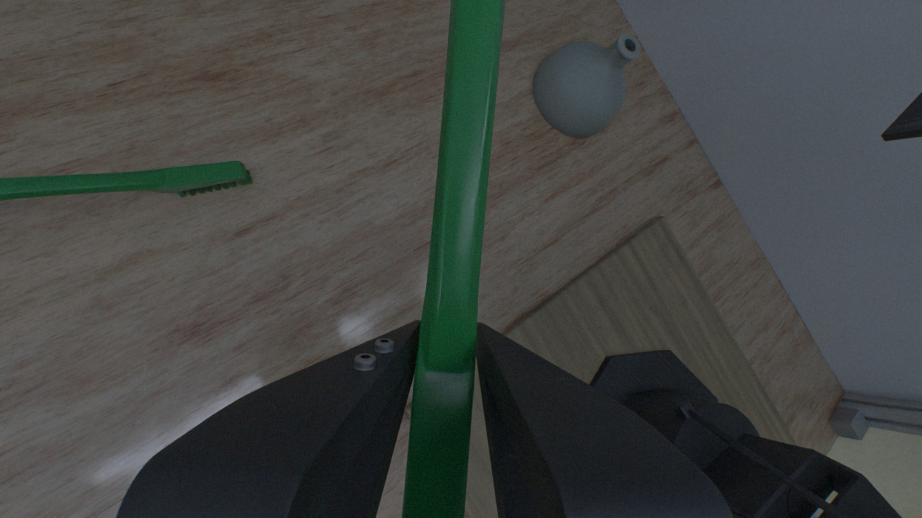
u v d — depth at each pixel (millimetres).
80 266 300
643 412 387
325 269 361
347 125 395
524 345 400
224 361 320
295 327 343
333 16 413
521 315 421
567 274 451
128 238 314
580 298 434
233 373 321
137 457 290
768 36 455
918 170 409
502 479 83
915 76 381
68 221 303
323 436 56
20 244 291
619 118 529
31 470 270
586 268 462
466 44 101
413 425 101
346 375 77
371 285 373
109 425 288
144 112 336
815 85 442
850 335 535
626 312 452
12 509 263
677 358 453
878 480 1068
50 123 311
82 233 305
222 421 58
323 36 405
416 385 103
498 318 411
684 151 560
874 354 523
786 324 564
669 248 494
